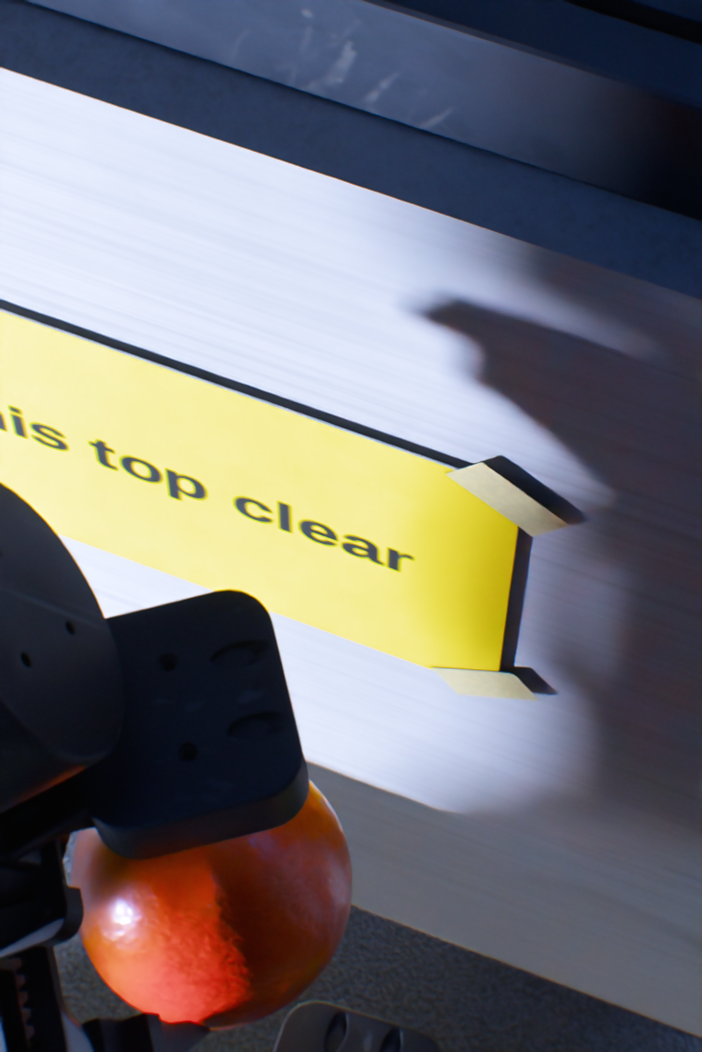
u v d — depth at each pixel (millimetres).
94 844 656
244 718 536
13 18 646
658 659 788
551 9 591
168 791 529
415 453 725
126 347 744
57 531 874
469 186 622
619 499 709
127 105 633
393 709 908
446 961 931
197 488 800
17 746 469
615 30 589
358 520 775
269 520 800
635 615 768
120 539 859
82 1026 576
